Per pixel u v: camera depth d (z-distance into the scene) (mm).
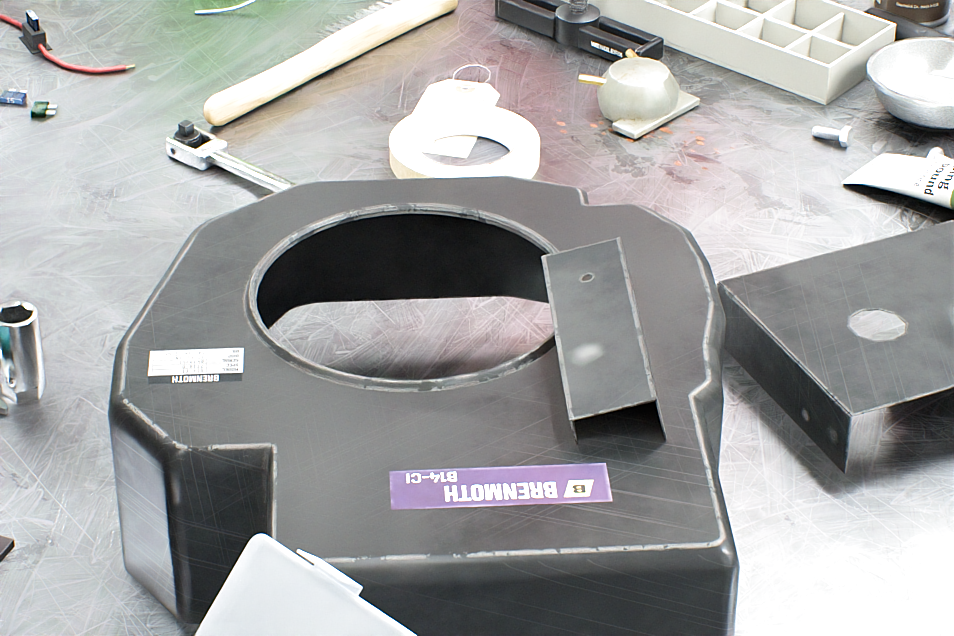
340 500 1288
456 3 2050
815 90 1916
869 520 1474
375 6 2063
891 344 1553
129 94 1931
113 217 1772
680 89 1938
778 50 1923
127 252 1732
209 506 1345
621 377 1340
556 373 1387
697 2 2022
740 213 1777
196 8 2059
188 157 1830
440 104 1916
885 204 1788
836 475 1512
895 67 1926
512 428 1343
